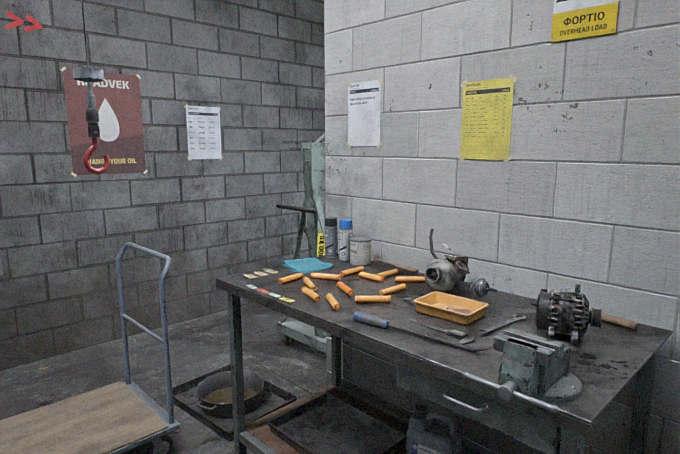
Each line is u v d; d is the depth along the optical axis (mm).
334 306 1629
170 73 3661
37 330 3254
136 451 2312
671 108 1412
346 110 2355
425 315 1590
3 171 3007
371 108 2235
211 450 2320
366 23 2198
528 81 1702
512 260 1831
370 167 2290
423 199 2092
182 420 2572
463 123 1903
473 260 1952
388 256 2280
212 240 4100
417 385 1349
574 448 1048
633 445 1529
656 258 1488
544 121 1679
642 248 1512
